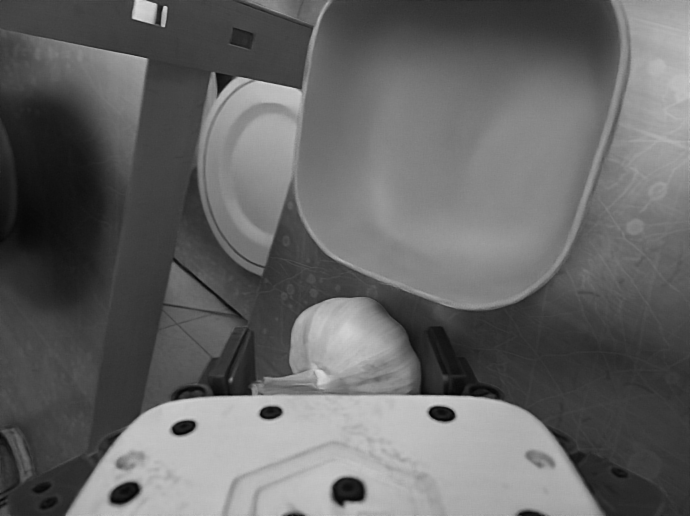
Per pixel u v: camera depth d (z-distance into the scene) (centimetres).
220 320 74.7
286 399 11.4
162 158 24.1
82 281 27.8
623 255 15.6
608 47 13.6
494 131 16.9
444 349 16.4
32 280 32.2
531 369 17.9
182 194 26.2
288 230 24.3
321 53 16.5
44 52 26.5
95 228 26.0
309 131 17.4
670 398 15.4
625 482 11.8
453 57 17.3
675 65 14.0
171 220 26.6
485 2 15.4
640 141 14.8
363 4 16.2
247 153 60.8
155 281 28.0
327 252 17.1
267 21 24.1
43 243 30.3
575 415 17.2
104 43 18.8
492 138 17.0
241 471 9.1
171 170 24.9
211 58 22.7
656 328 15.3
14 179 31.3
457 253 17.6
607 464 12.4
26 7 16.3
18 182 31.2
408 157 19.0
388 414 10.8
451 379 14.8
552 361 17.4
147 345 30.2
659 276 15.1
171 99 22.8
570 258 16.5
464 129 17.6
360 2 16.0
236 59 23.8
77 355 29.7
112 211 24.7
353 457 9.4
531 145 16.2
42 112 27.7
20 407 37.3
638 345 15.7
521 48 15.8
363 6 16.3
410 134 18.8
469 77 17.2
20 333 35.0
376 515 8.2
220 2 21.6
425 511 8.1
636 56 14.6
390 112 18.9
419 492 8.5
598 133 14.2
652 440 15.8
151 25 19.8
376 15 16.9
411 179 19.1
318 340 18.5
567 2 13.8
